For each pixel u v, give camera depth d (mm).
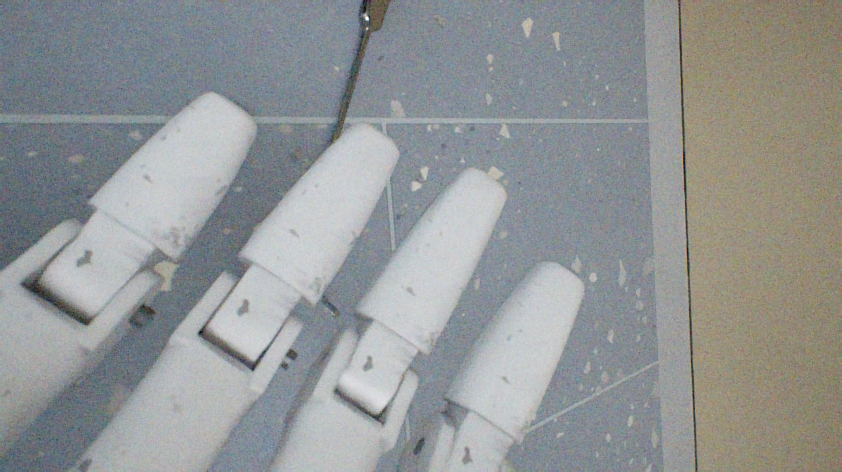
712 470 448
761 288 408
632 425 393
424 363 272
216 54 206
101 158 183
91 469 66
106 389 185
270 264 88
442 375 279
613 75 372
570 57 342
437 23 274
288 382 226
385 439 87
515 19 310
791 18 378
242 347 85
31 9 171
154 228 81
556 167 335
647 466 407
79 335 73
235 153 88
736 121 408
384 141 98
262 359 84
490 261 300
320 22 233
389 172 99
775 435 413
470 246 101
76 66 178
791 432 405
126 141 188
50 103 174
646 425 405
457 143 283
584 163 353
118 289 79
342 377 90
